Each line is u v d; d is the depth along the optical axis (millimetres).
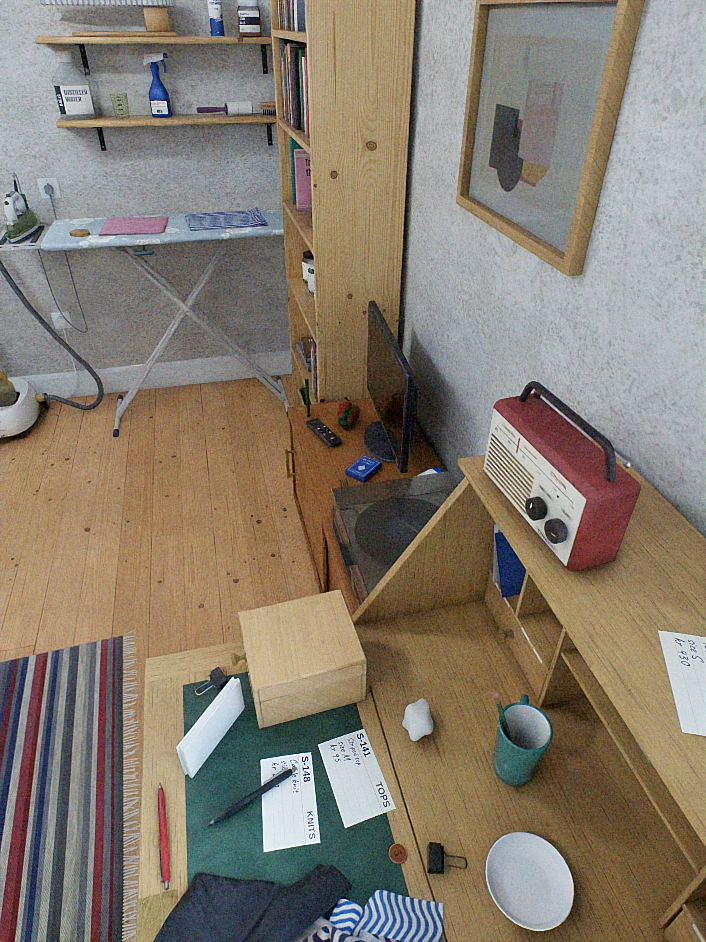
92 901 1393
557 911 751
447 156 1530
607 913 759
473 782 888
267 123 2717
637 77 864
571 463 736
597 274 1013
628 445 996
